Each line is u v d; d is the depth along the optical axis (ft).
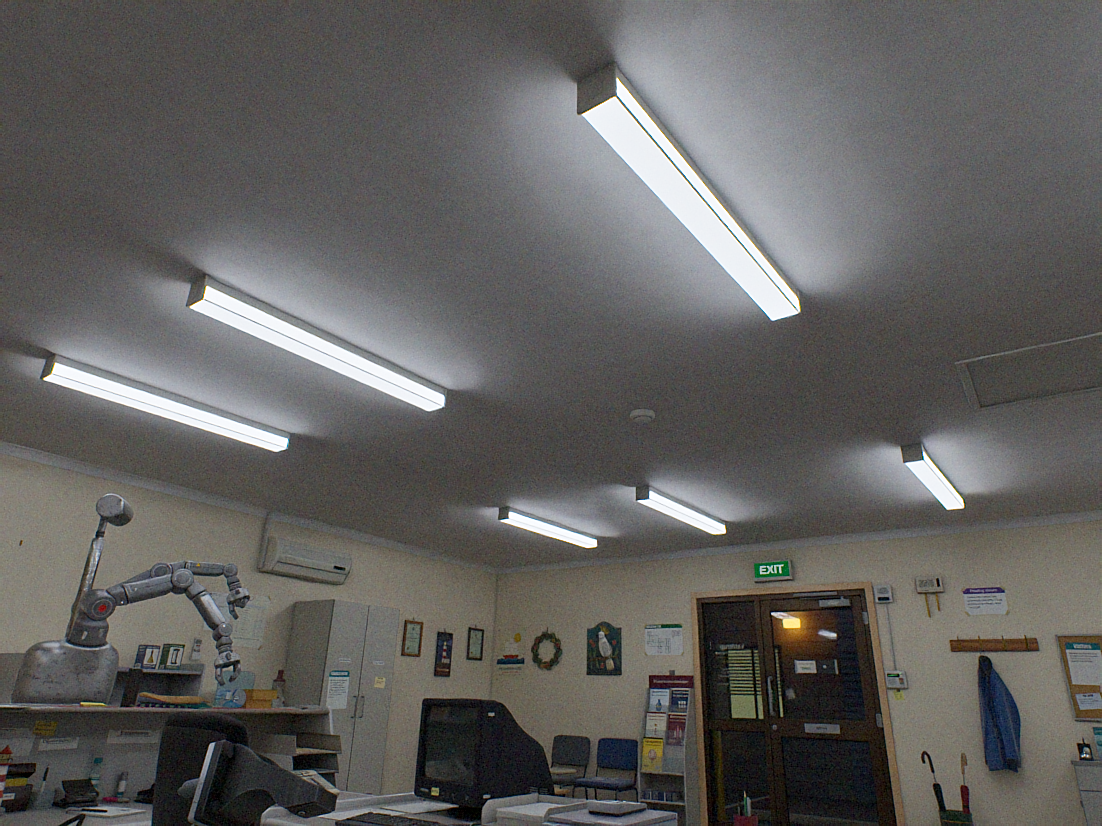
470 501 18.910
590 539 22.029
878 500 17.695
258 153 6.924
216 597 18.775
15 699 9.425
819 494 17.351
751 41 5.602
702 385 11.643
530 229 7.918
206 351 10.999
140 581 10.493
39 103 6.409
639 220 7.716
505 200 7.470
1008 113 6.199
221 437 14.708
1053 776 16.928
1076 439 13.424
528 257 8.420
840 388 11.598
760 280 8.115
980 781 17.674
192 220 7.941
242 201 7.609
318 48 5.778
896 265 8.357
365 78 6.045
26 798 8.285
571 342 10.380
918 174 6.933
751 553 22.879
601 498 18.259
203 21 5.575
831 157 6.753
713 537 22.107
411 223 7.879
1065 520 18.427
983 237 7.820
